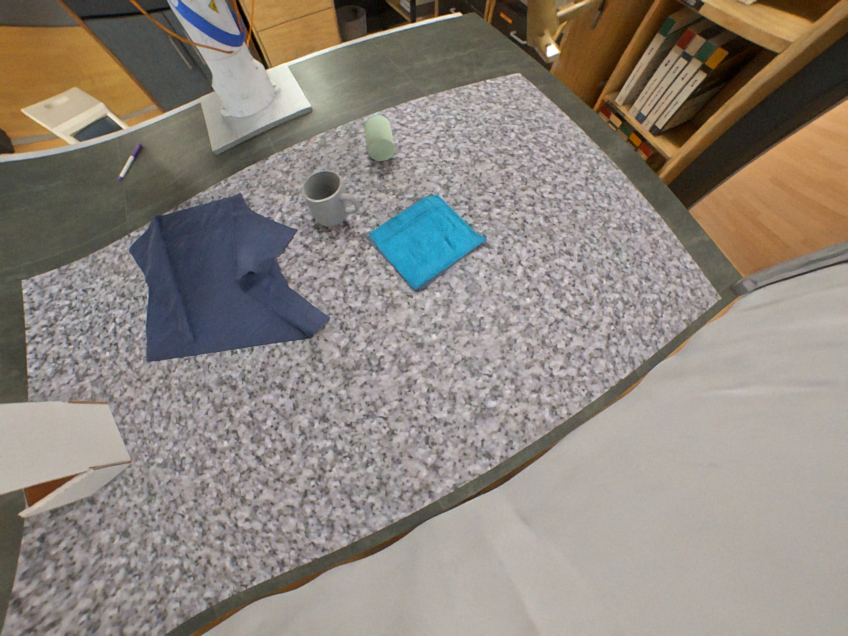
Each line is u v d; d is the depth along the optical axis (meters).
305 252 0.573
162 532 0.423
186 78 1.303
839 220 1.435
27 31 1.961
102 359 0.512
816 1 0.749
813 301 0.341
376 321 0.531
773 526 0.134
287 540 0.427
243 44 0.570
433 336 0.523
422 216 0.583
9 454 0.341
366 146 0.654
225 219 0.600
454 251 0.553
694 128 1.090
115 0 1.069
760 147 0.981
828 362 0.228
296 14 1.308
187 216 0.607
